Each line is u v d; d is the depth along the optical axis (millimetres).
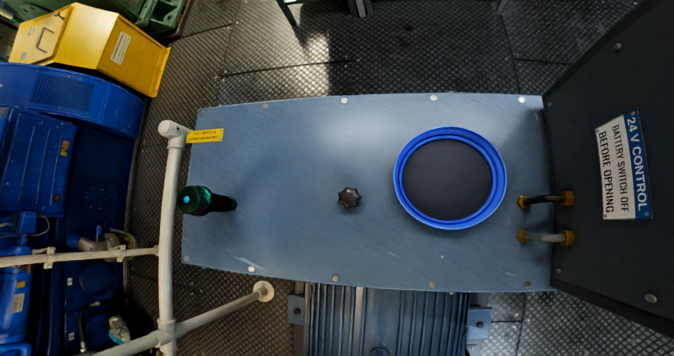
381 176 467
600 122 245
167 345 689
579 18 1182
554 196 320
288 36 1575
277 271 484
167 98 1736
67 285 1183
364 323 622
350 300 653
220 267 511
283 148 515
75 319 1195
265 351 1332
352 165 481
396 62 1395
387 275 442
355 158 482
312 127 508
